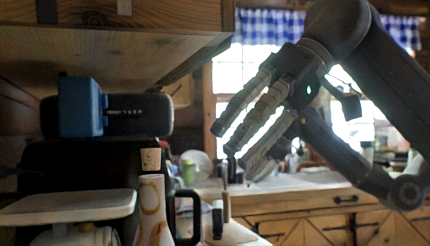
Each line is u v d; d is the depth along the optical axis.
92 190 0.681
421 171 1.098
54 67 0.740
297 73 0.507
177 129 2.427
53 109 1.055
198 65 0.740
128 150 0.743
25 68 0.744
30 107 1.337
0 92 0.886
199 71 2.432
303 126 1.076
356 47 0.559
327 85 0.529
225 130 0.510
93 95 0.767
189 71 0.814
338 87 2.775
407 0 2.915
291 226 1.905
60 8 0.447
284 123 0.566
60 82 0.735
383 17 2.744
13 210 0.540
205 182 2.087
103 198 0.608
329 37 0.537
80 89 0.742
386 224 2.066
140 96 1.115
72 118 0.738
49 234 0.588
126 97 1.103
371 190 1.094
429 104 0.527
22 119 1.149
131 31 0.489
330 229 1.965
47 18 0.416
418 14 2.962
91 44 0.552
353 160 1.082
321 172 2.523
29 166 0.717
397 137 2.568
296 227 1.912
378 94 0.551
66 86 0.737
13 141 1.040
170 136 2.378
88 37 0.511
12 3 0.433
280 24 2.518
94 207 0.539
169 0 0.484
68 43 0.543
